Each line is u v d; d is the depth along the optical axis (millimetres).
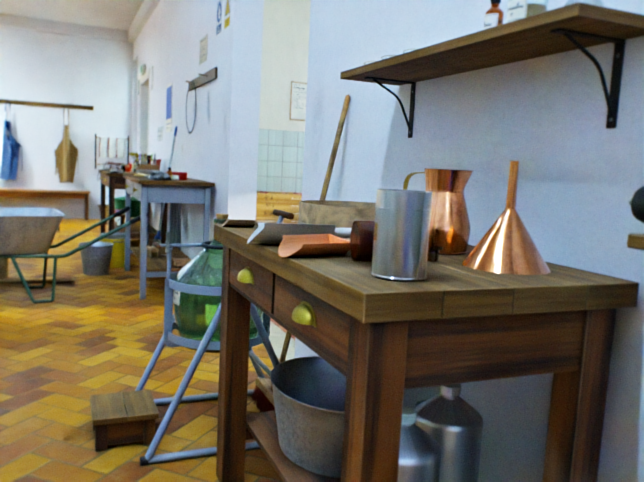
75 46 9455
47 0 8003
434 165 1865
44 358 3027
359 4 2334
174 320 2490
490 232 1269
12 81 9185
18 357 3021
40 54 9283
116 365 2978
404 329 1016
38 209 4558
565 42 1281
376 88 2209
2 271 4889
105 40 9609
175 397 2033
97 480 1916
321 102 2678
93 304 4175
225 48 4252
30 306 4034
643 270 1195
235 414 1903
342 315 1093
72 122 9580
